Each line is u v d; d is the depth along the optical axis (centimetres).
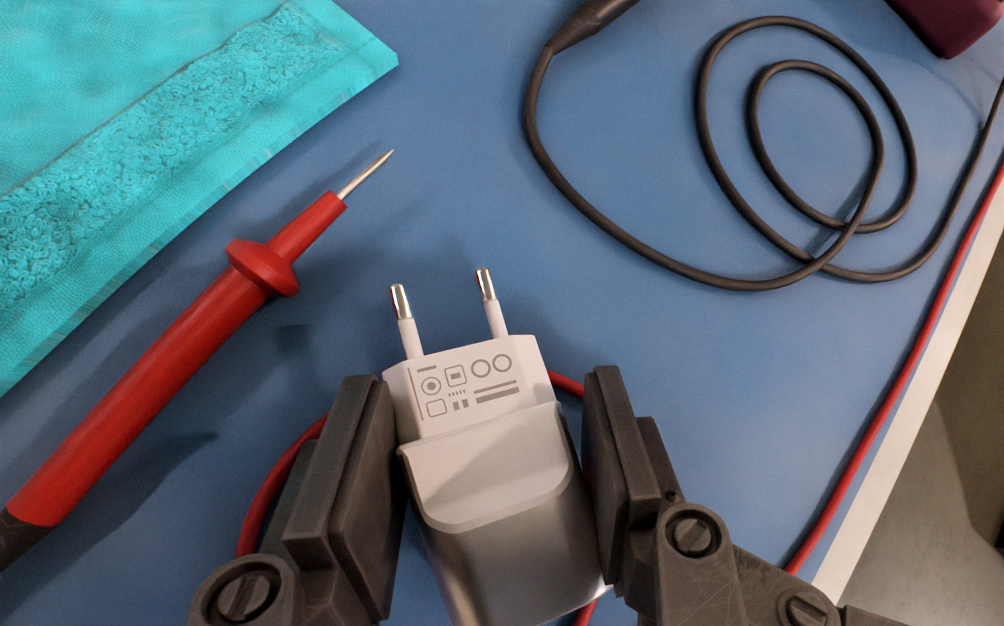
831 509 14.7
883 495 16.3
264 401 10.0
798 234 16.4
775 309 15.5
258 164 10.4
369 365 10.9
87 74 8.9
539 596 8.9
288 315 10.4
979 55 23.3
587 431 10.4
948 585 133.8
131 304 9.2
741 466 14.2
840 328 16.4
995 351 157.5
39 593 7.8
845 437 15.8
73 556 8.1
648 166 14.6
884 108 19.3
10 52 8.4
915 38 21.2
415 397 9.3
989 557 142.0
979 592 138.3
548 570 9.0
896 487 131.5
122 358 9.0
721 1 16.9
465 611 8.5
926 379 17.9
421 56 12.4
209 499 9.3
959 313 19.3
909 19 20.8
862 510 15.9
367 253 11.3
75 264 8.5
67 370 8.5
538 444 9.6
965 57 22.7
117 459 8.7
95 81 9.0
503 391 9.9
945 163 20.3
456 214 12.2
